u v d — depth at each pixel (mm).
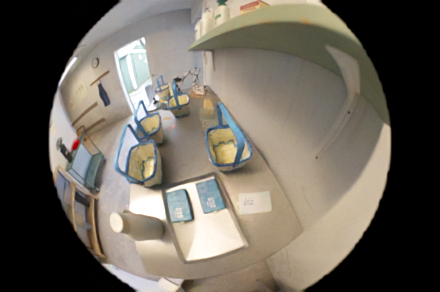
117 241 443
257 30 62
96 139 1752
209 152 370
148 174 404
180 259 171
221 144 520
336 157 150
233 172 436
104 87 1449
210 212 304
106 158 1380
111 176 1150
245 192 375
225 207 336
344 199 104
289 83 250
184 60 1738
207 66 1053
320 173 203
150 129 578
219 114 414
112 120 2233
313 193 225
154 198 337
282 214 299
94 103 1469
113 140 1743
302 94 220
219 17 214
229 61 556
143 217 195
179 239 240
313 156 219
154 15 804
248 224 289
